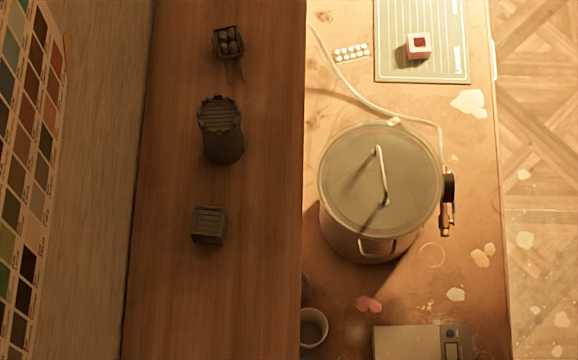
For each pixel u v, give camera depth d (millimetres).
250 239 914
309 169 1745
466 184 1735
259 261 905
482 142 1770
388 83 1820
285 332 877
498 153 1761
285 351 869
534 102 2769
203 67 991
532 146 2710
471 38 1863
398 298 1646
